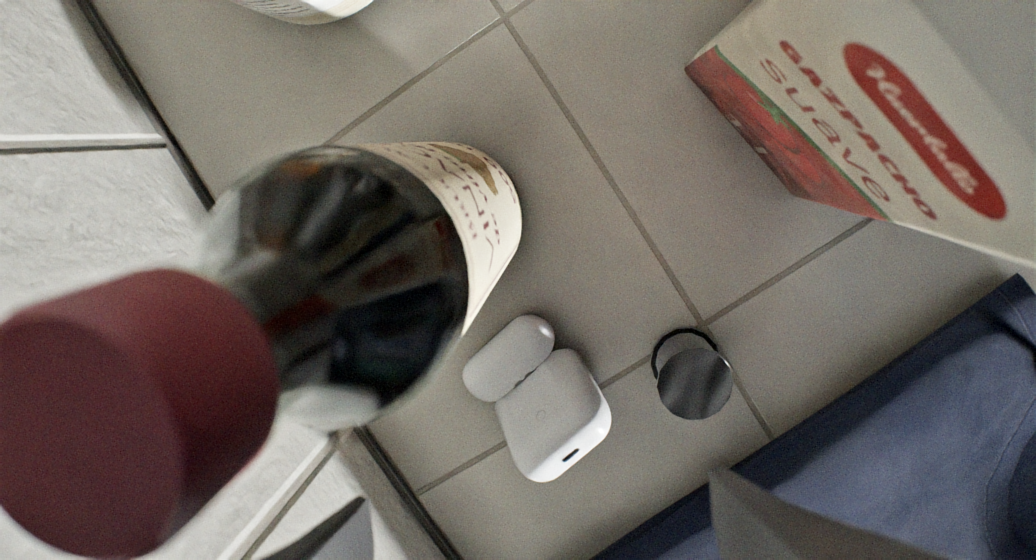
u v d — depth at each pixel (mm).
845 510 285
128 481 72
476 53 293
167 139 314
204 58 306
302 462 270
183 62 307
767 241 291
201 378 75
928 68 105
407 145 197
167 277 86
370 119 302
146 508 72
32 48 257
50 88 255
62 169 237
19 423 73
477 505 322
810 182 238
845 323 292
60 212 225
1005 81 101
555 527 319
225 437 78
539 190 298
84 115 266
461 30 292
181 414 71
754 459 287
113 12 307
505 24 290
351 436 314
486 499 321
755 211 290
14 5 260
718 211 292
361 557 136
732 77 217
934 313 288
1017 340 270
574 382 280
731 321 298
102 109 279
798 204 288
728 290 296
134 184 272
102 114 277
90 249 229
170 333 75
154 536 73
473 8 291
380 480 314
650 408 307
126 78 310
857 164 175
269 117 306
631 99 289
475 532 324
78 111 264
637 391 306
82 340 70
